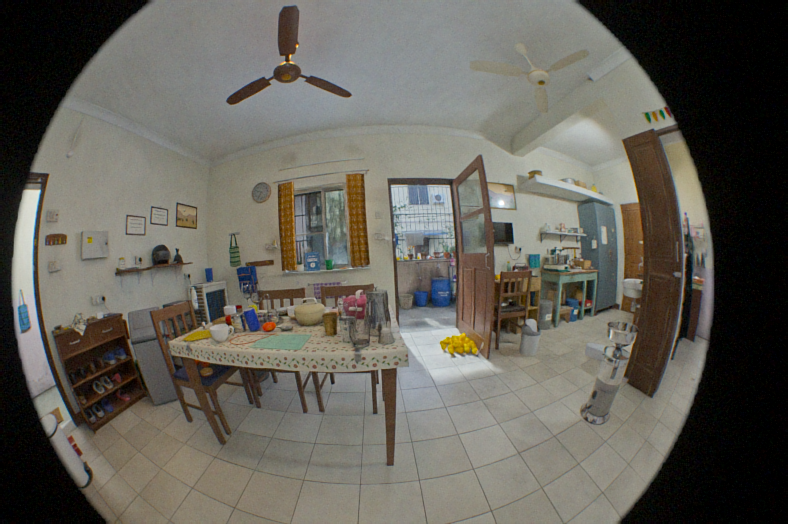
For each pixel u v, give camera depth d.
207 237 2.771
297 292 1.727
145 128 1.121
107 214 0.978
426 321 3.445
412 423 1.229
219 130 1.880
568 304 2.352
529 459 0.656
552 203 2.502
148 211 1.582
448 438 1.030
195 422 1.070
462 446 0.936
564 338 1.891
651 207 0.439
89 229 0.763
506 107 1.648
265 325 1.014
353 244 2.578
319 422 1.292
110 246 1.075
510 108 1.642
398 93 1.741
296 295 1.726
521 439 0.827
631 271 1.733
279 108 1.811
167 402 1.187
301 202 2.770
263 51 0.921
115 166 0.924
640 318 0.653
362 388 1.723
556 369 1.380
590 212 2.144
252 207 2.699
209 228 2.754
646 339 0.549
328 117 2.164
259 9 0.458
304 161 2.605
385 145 2.544
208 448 0.863
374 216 2.664
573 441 0.594
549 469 0.518
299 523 0.504
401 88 1.651
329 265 2.716
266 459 0.899
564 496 0.297
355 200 2.519
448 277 4.646
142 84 0.545
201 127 1.672
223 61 0.864
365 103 1.930
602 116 0.868
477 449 0.879
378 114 2.167
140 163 1.283
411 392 1.598
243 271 2.610
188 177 2.207
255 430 1.143
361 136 2.538
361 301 1.146
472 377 1.663
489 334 1.874
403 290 4.716
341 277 2.766
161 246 1.684
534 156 2.424
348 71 1.378
